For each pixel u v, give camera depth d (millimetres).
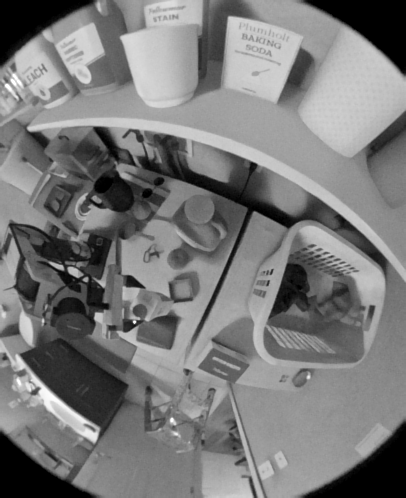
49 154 471
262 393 775
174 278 581
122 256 593
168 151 616
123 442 616
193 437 697
